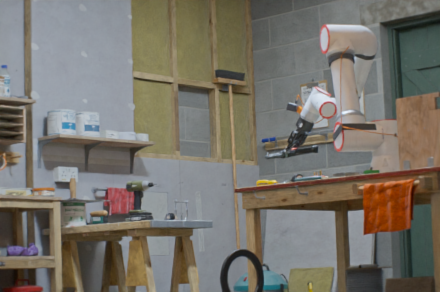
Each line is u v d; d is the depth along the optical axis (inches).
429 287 173.85
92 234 237.31
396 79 281.51
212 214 290.03
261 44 308.22
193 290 233.01
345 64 171.13
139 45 278.62
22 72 252.83
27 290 229.96
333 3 291.54
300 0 299.42
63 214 243.32
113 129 267.56
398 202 155.72
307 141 293.80
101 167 263.42
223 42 302.38
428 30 278.58
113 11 271.66
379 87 279.84
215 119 295.96
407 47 282.74
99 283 258.99
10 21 251.75
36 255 235.04
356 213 279.73
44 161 250.89
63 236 241.85
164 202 277.57
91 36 265.46
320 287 278.10
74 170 254.75
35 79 251.46
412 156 158.75
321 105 184.12
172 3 288.14
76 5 262.94
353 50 172.68
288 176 298.74
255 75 309.07
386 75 280.88
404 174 157.18
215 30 299.40
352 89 169.78
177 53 288.58
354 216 279.95
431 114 156.93
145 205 272.65
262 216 304.21
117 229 229.22
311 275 281.62
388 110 279.80
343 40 172.11
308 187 169.66
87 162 259.73
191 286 233.46
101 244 260.79
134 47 277.42
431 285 173.70
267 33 306.93
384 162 167.32
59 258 235.62
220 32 301.82
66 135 245.79
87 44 264.25
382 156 167.50
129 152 270.58
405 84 282.54
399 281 178.56
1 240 243.46
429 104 157.27
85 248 257.04
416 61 279.58
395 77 281.60
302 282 282.76
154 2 284.04
